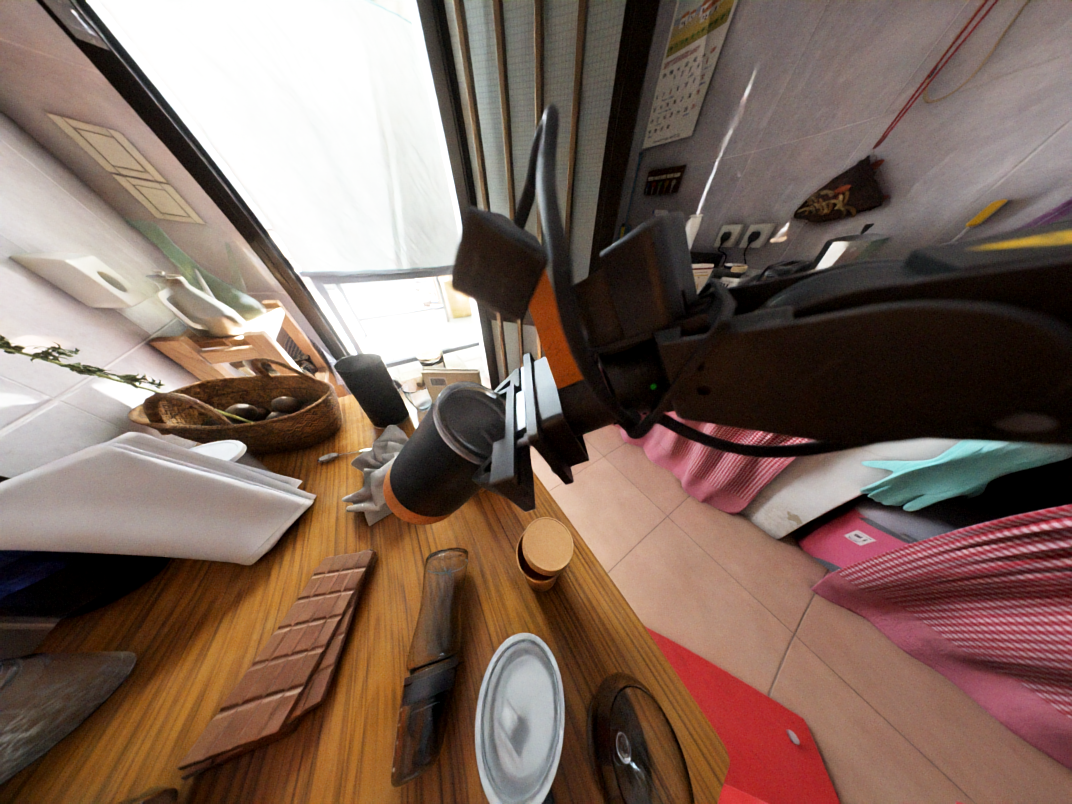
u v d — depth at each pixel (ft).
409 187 5.183
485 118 3.478
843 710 2.869
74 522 1.230
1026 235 0.321
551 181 0.284
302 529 1.638
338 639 1.201
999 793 2.736
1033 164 2.866
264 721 1.061
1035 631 2.675
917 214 3.209
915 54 3.086
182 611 1.396
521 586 1.370
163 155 2.948
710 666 2.918
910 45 3.097
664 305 0.420
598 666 1.165
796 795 2.508
